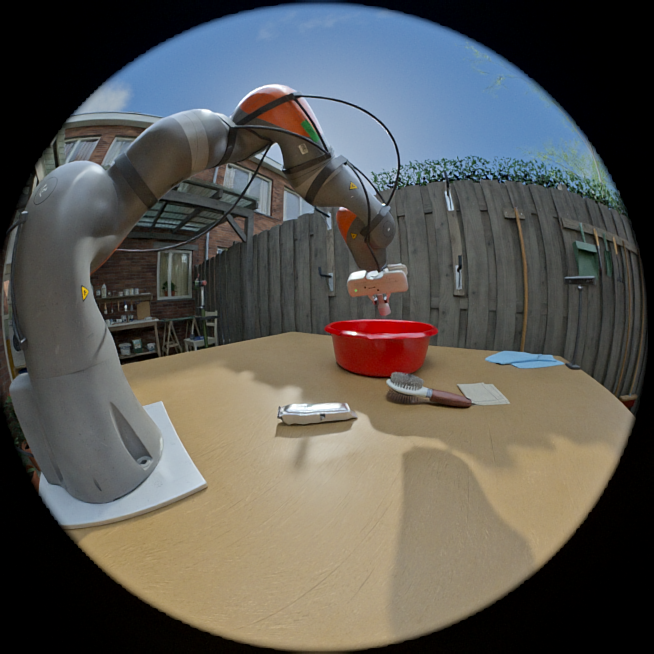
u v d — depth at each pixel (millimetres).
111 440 112
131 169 124
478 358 606
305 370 615
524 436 173
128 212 164
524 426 195
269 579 60
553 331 615
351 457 238
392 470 203
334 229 1462
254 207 1971
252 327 2204
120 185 132
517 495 85
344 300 1502
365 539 108
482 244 859
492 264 865
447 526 97
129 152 107
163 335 2995
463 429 253
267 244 1964
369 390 456
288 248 1781
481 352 676
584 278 219
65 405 68
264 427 313
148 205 188
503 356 542
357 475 202
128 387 188
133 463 125
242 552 86
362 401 404
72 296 86
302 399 423
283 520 135
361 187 366
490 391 347
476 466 165
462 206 877
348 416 330
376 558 83
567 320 537
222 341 2857
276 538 110
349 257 1424
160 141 119
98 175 71
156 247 2670
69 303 83
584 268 353
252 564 74
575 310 478
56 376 64
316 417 322
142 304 2588
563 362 363
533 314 708
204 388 455
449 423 280
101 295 1892
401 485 174
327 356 770
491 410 280
